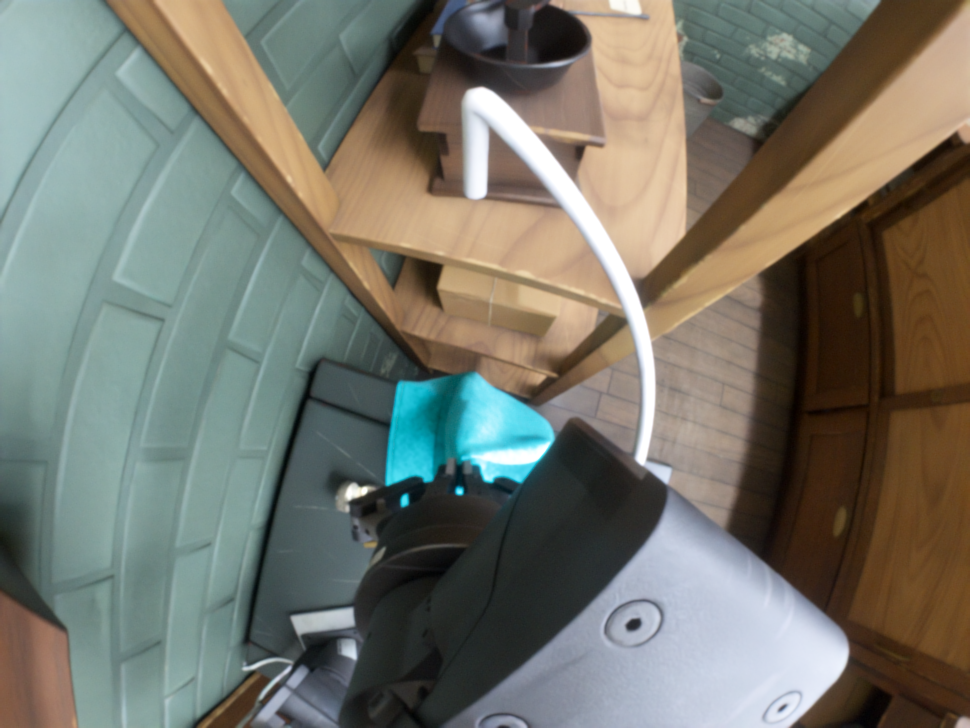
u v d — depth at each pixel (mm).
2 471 118
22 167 93
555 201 329
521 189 332
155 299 223
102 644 191
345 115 370
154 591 265
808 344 984
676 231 324
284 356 433
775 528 970
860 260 724
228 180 251
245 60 166
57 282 140
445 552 116
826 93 74
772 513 1011
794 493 893
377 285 540
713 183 1226
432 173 358
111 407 203
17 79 68
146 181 179
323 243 388
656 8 389
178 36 116
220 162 234
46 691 76
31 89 77
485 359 1073
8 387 119
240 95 179
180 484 297
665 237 324
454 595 68
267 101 204
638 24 382
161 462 267
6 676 58
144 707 233
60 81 90
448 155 300
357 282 496
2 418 117
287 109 279
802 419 950
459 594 67
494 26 235
